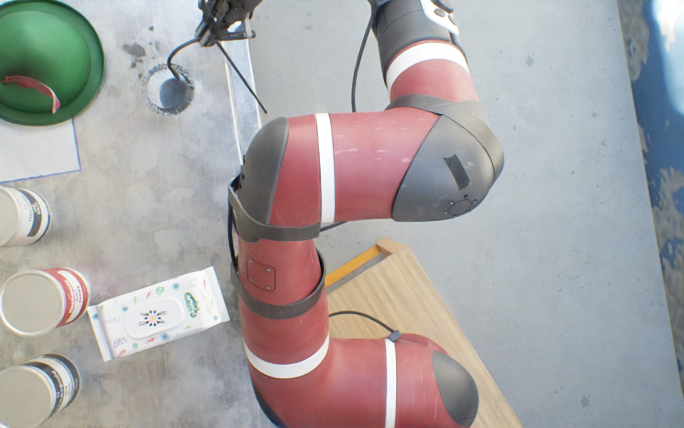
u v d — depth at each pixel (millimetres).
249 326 704
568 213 1980
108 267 1115
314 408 799
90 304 1114
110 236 1117
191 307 1049
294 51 1992
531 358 1968
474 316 1971
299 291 649
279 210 558
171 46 1126
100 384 1110
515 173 1983
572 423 1963
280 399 787
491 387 1184
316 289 670
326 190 544
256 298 652
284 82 1989
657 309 1972
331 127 552
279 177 544
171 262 1116
